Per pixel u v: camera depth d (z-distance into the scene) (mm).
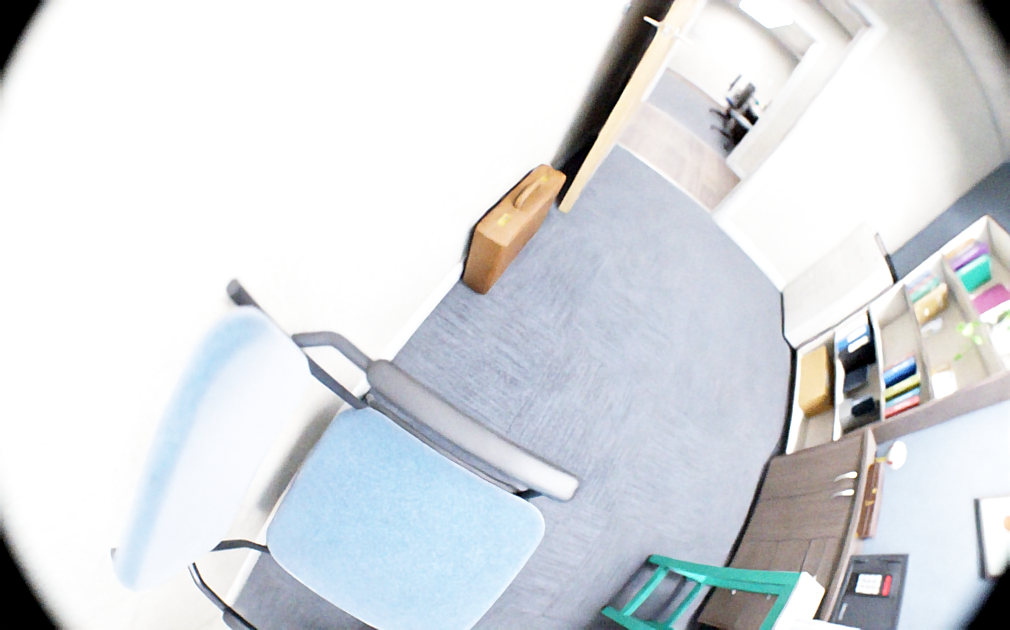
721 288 1555
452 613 350
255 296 288
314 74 178
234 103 121
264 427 267
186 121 85
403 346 1019
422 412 323
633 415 1107
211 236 179
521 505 502
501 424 989
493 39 359
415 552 401
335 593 304
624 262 1414
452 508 463
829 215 1132
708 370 1287
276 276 313
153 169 76
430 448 525
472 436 325
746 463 1121
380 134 337
